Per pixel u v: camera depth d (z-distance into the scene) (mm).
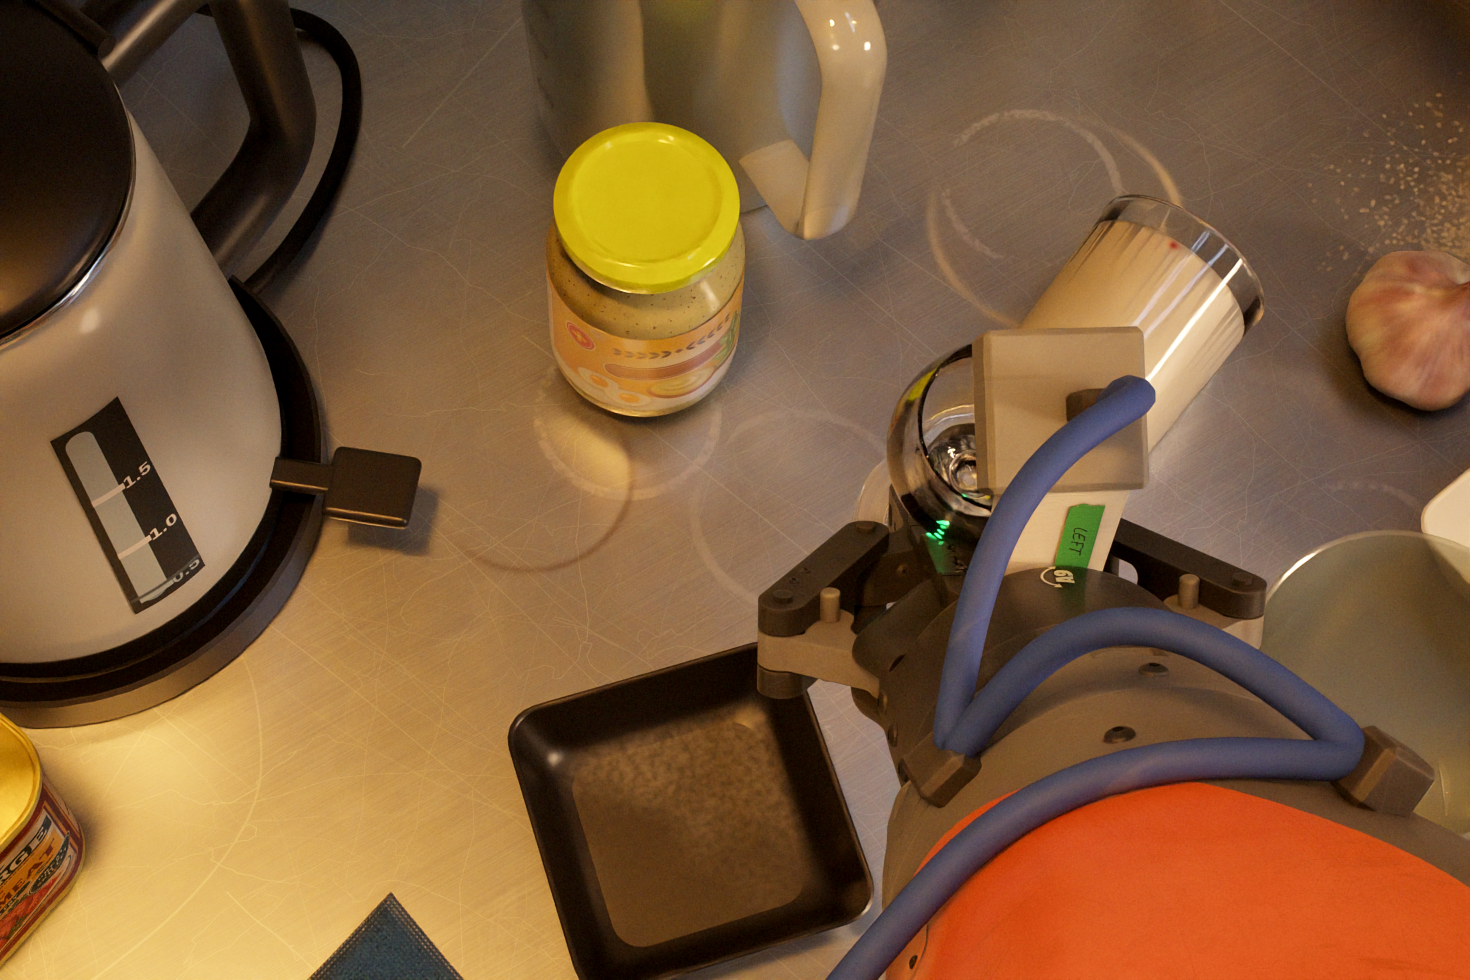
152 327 724
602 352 848
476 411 902
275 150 848
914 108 961
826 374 914
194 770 845
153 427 749
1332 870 401
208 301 767
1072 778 436
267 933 824
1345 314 933
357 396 903
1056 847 427
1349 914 389
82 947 820
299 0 969
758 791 848
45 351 686
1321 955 379
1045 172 952
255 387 821
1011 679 468
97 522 760
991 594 477
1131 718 473
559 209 813
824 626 617
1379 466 909
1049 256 937
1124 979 379
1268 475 905
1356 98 971
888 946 440
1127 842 418
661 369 854
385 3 970
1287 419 915
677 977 824
